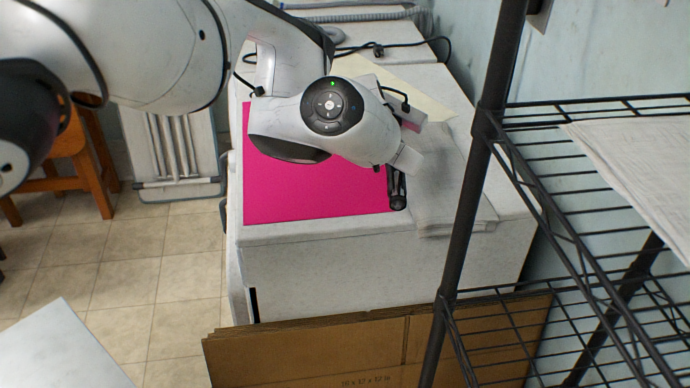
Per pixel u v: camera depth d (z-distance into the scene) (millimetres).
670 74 758
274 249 868
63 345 815
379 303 1015
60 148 1781
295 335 989
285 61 618
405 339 1059
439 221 867
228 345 975
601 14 904
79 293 1789
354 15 1553
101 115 2090
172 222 2080
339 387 1105
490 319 1062
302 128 574
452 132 1104
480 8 1411
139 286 1821
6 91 285
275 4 1604
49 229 2029
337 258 909
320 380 1080
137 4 347
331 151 621
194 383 1541
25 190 1932
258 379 1045
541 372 1241
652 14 782
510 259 994
